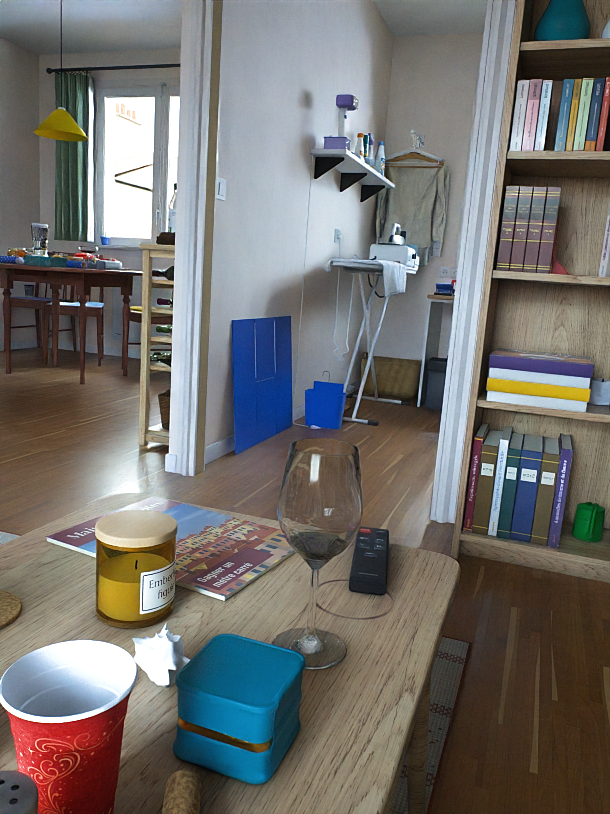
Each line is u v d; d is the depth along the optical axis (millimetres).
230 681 485
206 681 483
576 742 1187
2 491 2257
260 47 2744
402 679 610
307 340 3770
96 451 2820
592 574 1880
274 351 3274
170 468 2604
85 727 374
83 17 4722
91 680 439
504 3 1946
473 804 1027
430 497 2519
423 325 4920
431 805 1014
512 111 1744
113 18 4700
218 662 507
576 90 1689
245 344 2953
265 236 3038
